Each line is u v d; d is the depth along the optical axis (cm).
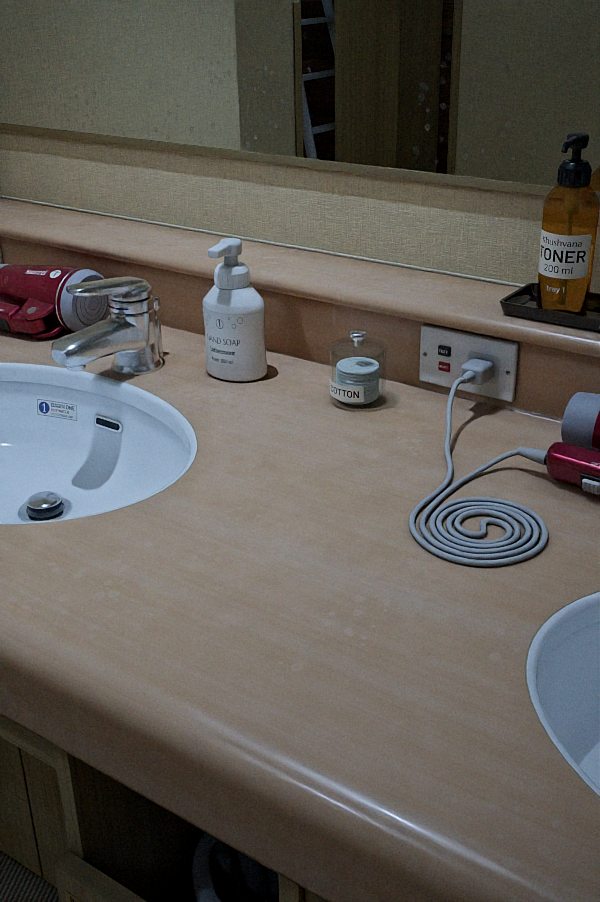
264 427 112.4
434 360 118.5
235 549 89.8
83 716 75.4
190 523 93.9
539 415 113.7
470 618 80.0
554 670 81.3
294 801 64.9
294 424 112.9
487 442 108.0
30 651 78.3
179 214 148.9
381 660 75.5
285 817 65.4
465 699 71.5
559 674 82.0
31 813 134.1
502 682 73.0
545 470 102.1
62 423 131.6
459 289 121.0
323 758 66.5
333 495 98.2
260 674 74.3
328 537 91.3
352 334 114.3
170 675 74.4
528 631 78.4
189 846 102.8
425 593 83.2
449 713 70.2
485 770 65.3
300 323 129.0
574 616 81.1
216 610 81.6
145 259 137.9
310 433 110.8
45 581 85.7
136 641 78.1
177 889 102.9
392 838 61.4
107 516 95.3
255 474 102.4
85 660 76.3
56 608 82.2
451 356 116.9
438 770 65.4
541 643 77.4
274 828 66.6
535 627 78.8
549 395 112.3
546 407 113.0
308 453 106.4
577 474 96.7
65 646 77.8
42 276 138.7
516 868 58.4
